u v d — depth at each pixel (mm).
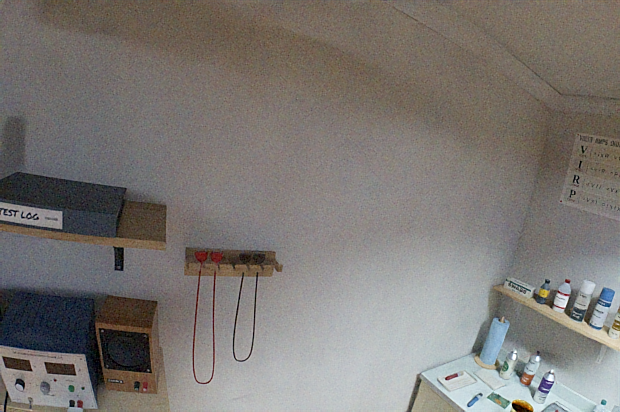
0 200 283
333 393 1177
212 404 843
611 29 859
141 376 508
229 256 816
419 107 1161
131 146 618
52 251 508
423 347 1486
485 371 1591
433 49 1145
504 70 1416
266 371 962
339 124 975
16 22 356
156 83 628
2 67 358
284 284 957
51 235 365
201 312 795
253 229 863
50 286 505
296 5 804
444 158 1297
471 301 1661
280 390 1010
